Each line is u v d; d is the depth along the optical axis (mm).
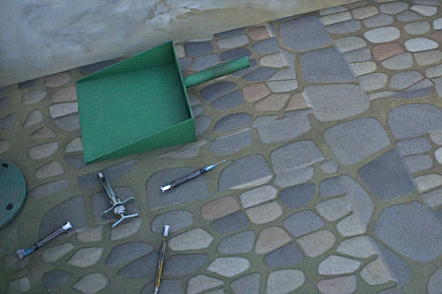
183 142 1222
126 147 1186
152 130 1244
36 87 1322
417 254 1071
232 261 1061
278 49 1399
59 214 1116
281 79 1339
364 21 1465
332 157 1206
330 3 1492
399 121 1266
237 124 1258
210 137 1236
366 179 1173
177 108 1282
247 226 1106
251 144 1225
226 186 1161
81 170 1181
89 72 1351
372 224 1110
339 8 1495
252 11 1426
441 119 1270
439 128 1255
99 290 1021
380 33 1438
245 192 1153
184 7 1350
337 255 1070
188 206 1132
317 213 1125
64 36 1291
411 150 1218
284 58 1381
